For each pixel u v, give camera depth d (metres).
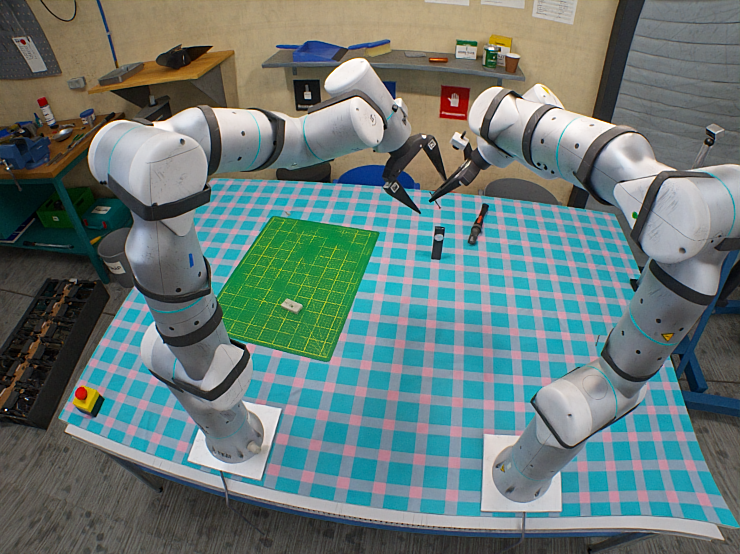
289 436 1.006
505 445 0.959
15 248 2.760
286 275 1.419
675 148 1.800
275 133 0.650
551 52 1.715
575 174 0.510
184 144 0.433
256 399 1.082
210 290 0.563
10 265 2.603
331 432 1.014
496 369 1.135
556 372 1.115
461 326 1.251
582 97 1.836
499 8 1.622
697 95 1.582
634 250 2.325
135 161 0.412
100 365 1.143
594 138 0.466
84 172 2.718
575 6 1.521
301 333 1.241
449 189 0.961
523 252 1.487
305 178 2.136
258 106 2.203
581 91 1.815
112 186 0.451
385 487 0.907
